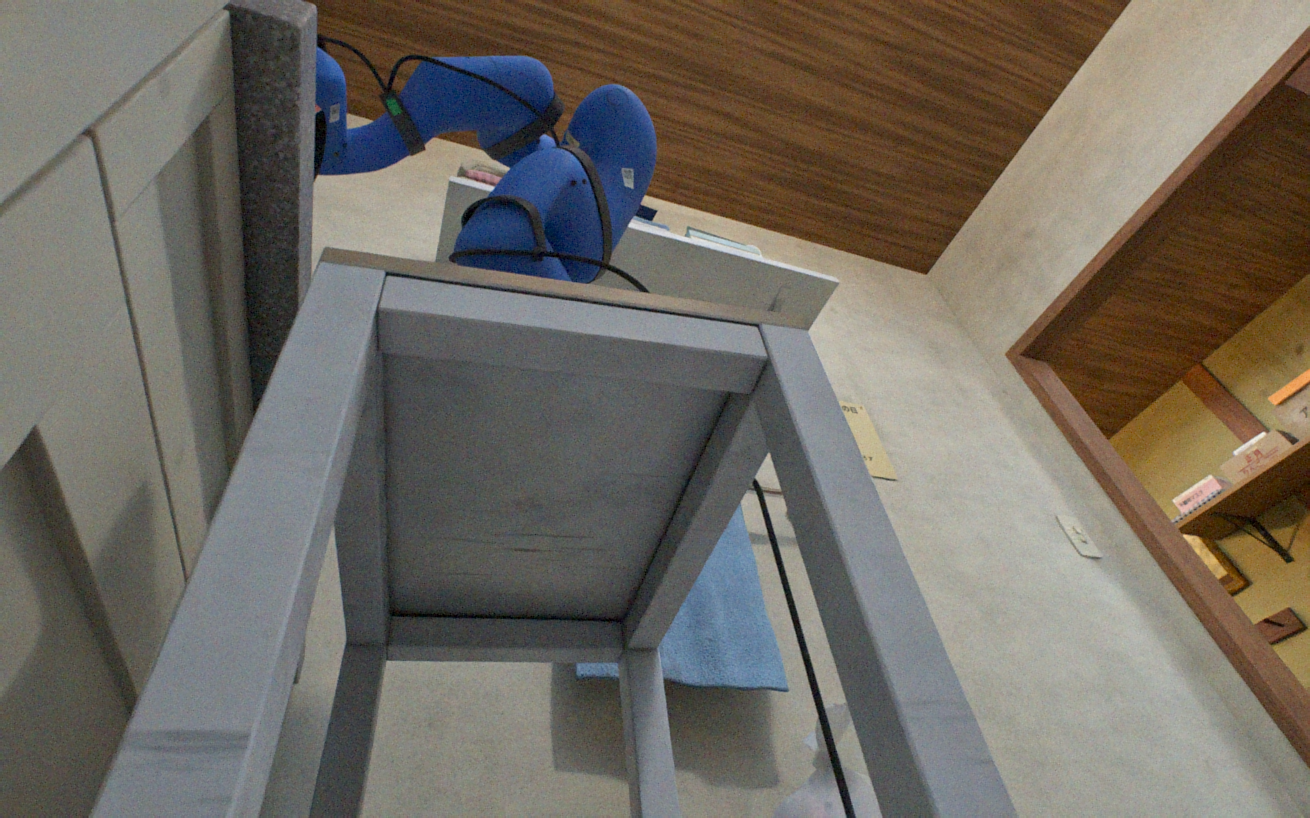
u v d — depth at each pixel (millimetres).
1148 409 3268
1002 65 2014
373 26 1766
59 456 241
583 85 1930
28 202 198
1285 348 2786
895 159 2197
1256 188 2427
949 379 2032
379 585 565
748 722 1034
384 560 569
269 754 232
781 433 401
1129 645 1463
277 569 250
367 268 388
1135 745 1269
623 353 411
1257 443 2624
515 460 523
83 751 327
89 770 339
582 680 991
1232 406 2921
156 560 357
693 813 913
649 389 483
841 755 1048
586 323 405
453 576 630
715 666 984
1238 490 2610
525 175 718
